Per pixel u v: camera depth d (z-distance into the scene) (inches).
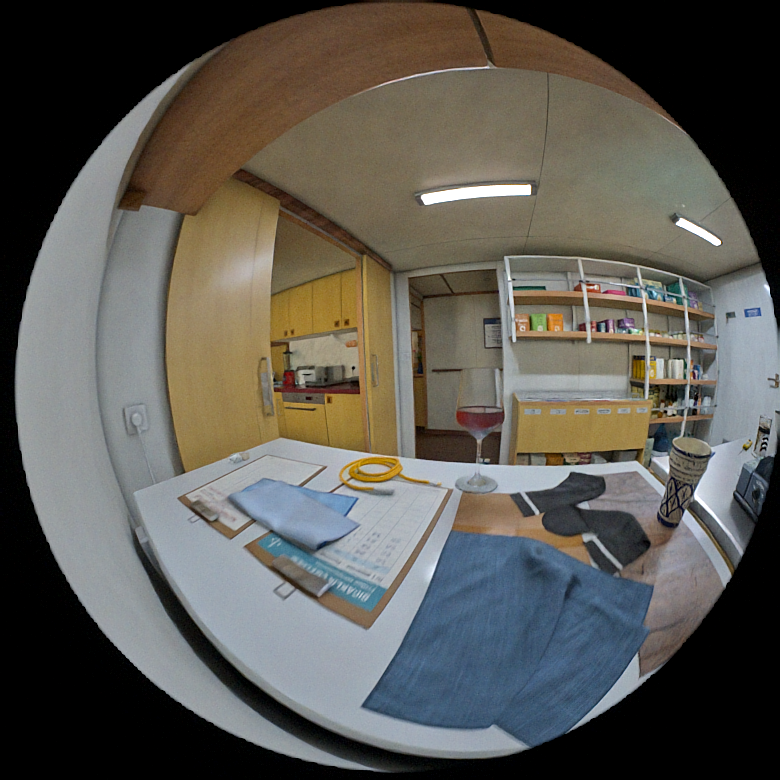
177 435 21.20
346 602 7.41
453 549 10.69
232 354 29.96
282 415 93.23
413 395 95.89
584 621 3.84
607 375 65.25
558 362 72.80
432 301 130.05
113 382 13.22
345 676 3.60
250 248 30.28
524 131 17.67
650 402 45.17
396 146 25.42
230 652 3.10
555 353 72.86
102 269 7.65
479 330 122.51
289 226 47.42
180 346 21.74
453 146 24.81
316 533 11.46
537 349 75.34
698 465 4.57
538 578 6.97
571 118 10.69
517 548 9.80
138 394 16.86
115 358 13.37
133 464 15.05
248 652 3.51
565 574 6.12
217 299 26.44
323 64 3.30
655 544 5.38
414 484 18.59
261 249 32.46
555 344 72.45
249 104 4.75
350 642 5.31
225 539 10.21
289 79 3.84
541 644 3.65
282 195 33.12
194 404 24.01
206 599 5.34
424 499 16.25
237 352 30.81
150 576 5.98
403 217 49.95
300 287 94.17
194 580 6.12
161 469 19.05
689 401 40.62
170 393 20.56
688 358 38.18
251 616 5.49
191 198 11.60
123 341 14.31
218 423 27.60
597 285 56.51
